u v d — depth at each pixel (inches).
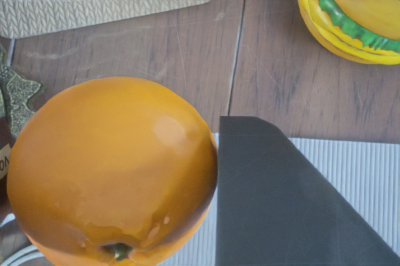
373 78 10.52
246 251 2.30
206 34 10.67
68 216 3.12
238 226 2.48
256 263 2.22
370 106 10.46
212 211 10.14
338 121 10.45
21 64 10.67
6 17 10.59
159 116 3.45
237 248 2.32
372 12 7.76
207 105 10.53
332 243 2.35
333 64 10.56
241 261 2.24
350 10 8.02
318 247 2.32
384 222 10.06
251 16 10.69
